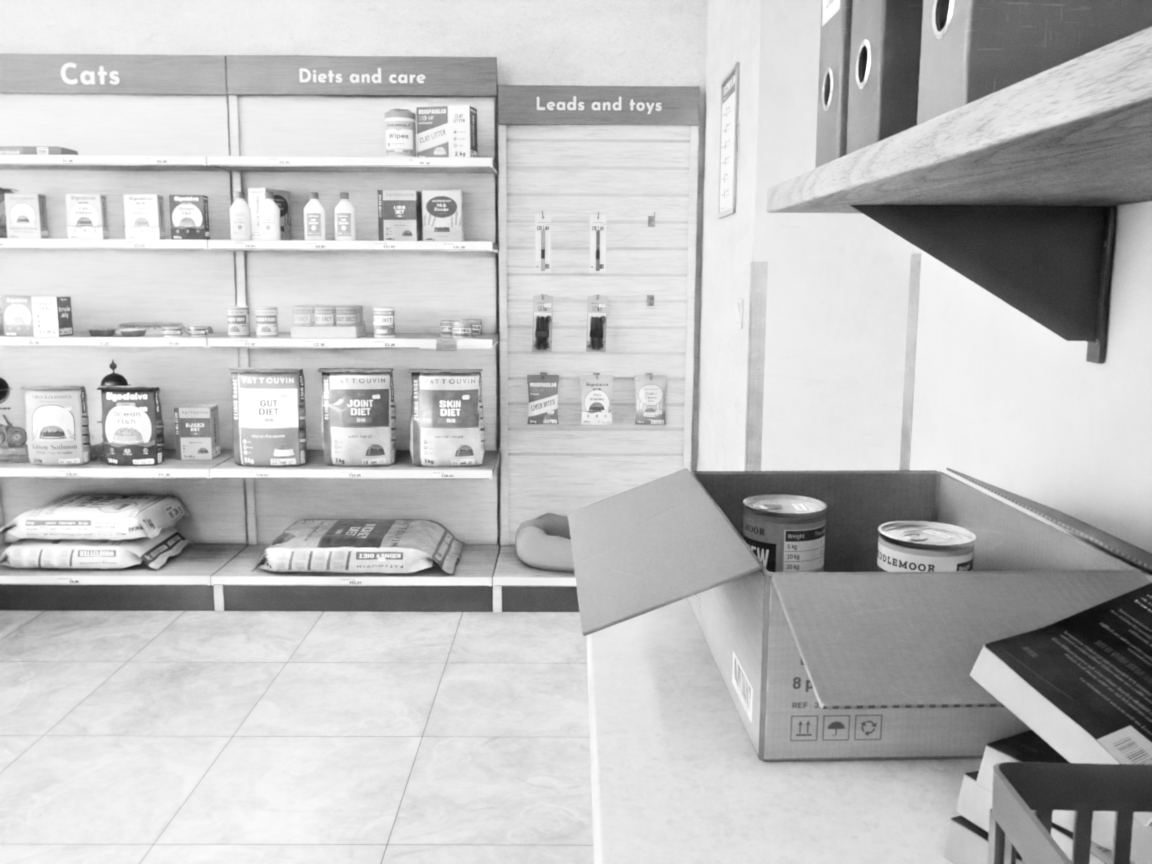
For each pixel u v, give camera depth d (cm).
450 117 354.5
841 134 78.8
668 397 388.4
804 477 97.0
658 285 382.1
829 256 273.8
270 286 381.3
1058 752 50.2
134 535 355.5
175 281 380.8
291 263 380.1
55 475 351.1
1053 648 53.8
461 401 353.0
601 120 369.7
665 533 78.6
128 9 369.7
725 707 74.4
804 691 65.5
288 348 384.8
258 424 352.2
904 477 97.4
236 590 357.2
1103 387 92.6
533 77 374.1
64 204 376.3
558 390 387.8
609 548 80.2
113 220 377.3
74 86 366.8
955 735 66.4
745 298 286.2
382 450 356.5
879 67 68.4
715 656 82.4
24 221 353.0
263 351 384.9
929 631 58.7
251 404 352.1
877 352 277.7
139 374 385.9
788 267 274.1
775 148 269.4
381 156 374.4
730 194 310.4
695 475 96.3
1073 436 98.2
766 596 64.6
